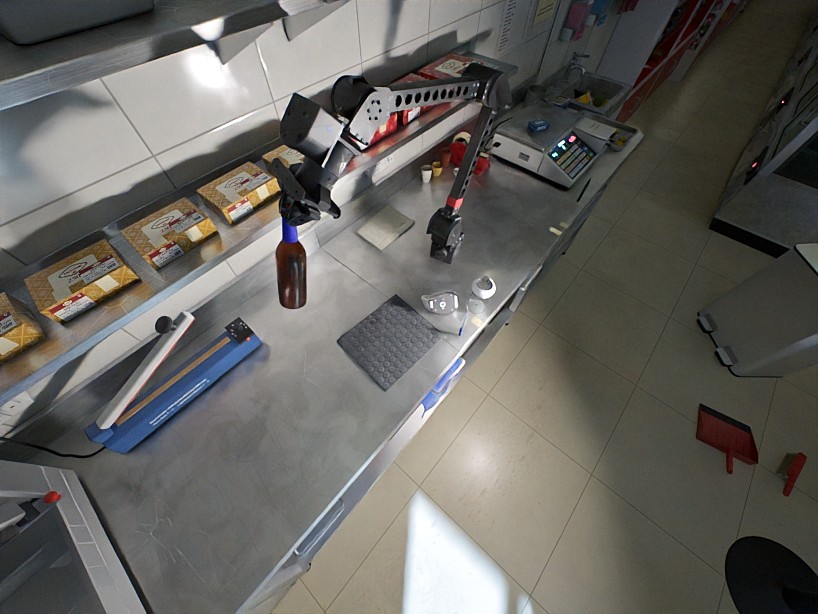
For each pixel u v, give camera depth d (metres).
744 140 3.164
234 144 0.762
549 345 1.941
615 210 2.601
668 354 1.907
